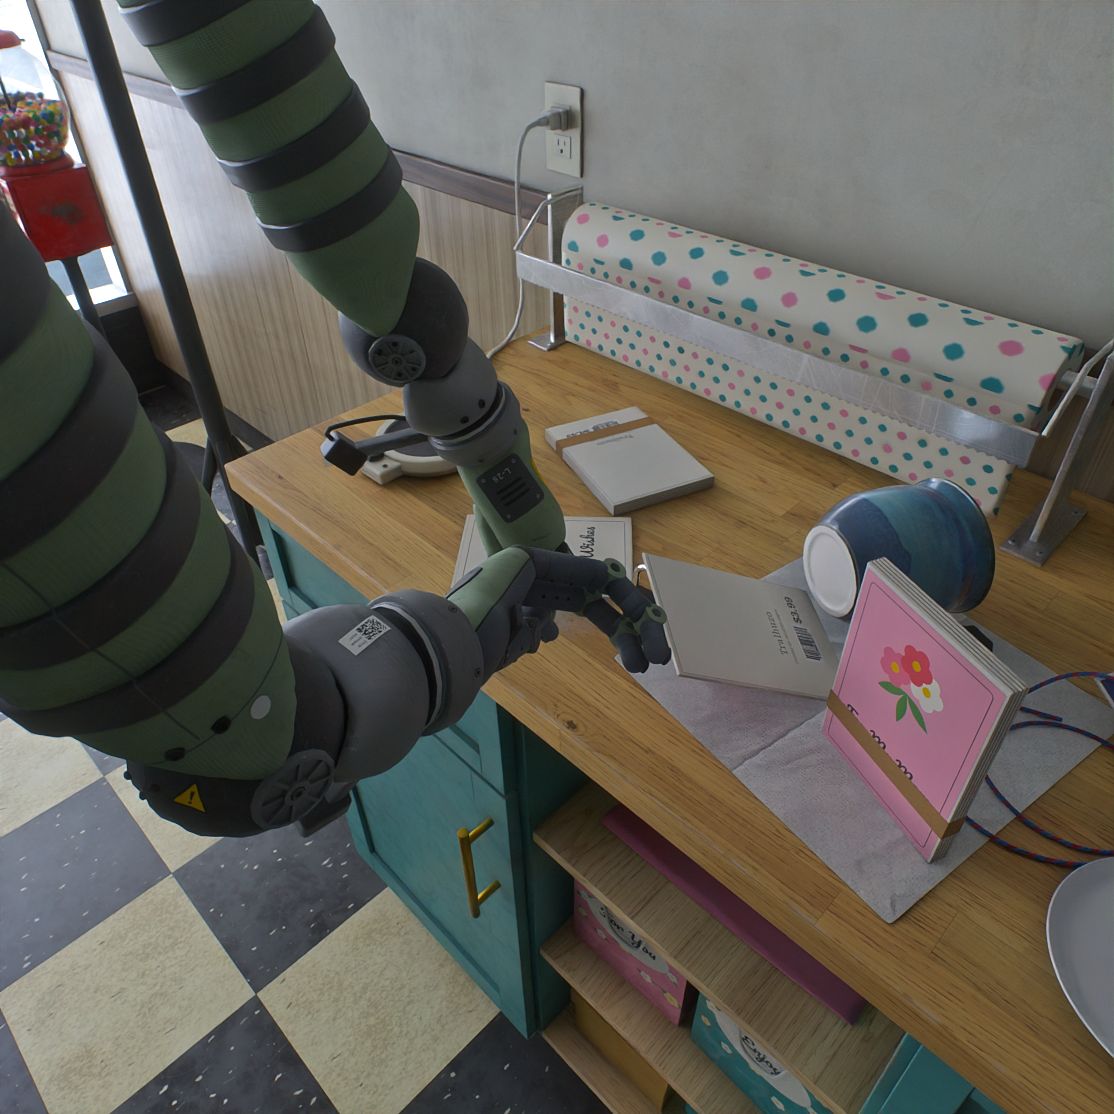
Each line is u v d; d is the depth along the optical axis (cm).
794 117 94.5
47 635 19.6
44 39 235.6
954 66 81.0
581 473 92.0
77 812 165.2
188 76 37.6
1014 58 77.3
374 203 42.9
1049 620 74.5
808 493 90.1
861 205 93.7
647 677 69.9
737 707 67.2
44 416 17.6
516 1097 125.8
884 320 82.6
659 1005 100.2
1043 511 80.4
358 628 34.9
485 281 146.3
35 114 187.0
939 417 75.6
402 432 57.0
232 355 244.6
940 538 66.3
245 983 139.3
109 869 155.6
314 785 30.4
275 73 37.7
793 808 60.0
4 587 18.7
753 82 96.0
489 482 57.9
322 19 39.3
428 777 102.4
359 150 41.5
